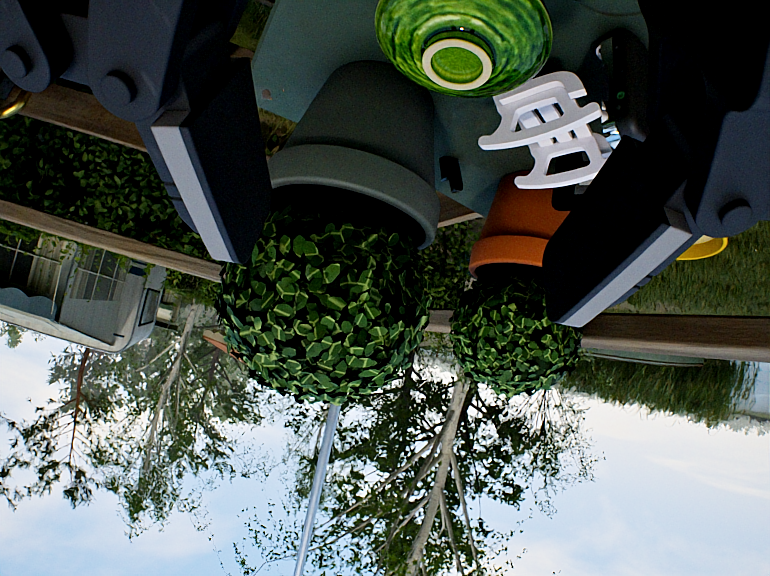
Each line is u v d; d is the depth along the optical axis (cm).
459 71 15.7
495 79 15.8
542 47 13.4
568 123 17.5
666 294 378.1
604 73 16.3
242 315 22.7
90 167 174.6
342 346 21.0
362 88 24.2
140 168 214.0
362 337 21.2
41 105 53.4
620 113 15.3
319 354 22.1
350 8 20.4
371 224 23.2
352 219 23.4
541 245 31.8
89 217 199.2
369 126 23.1
